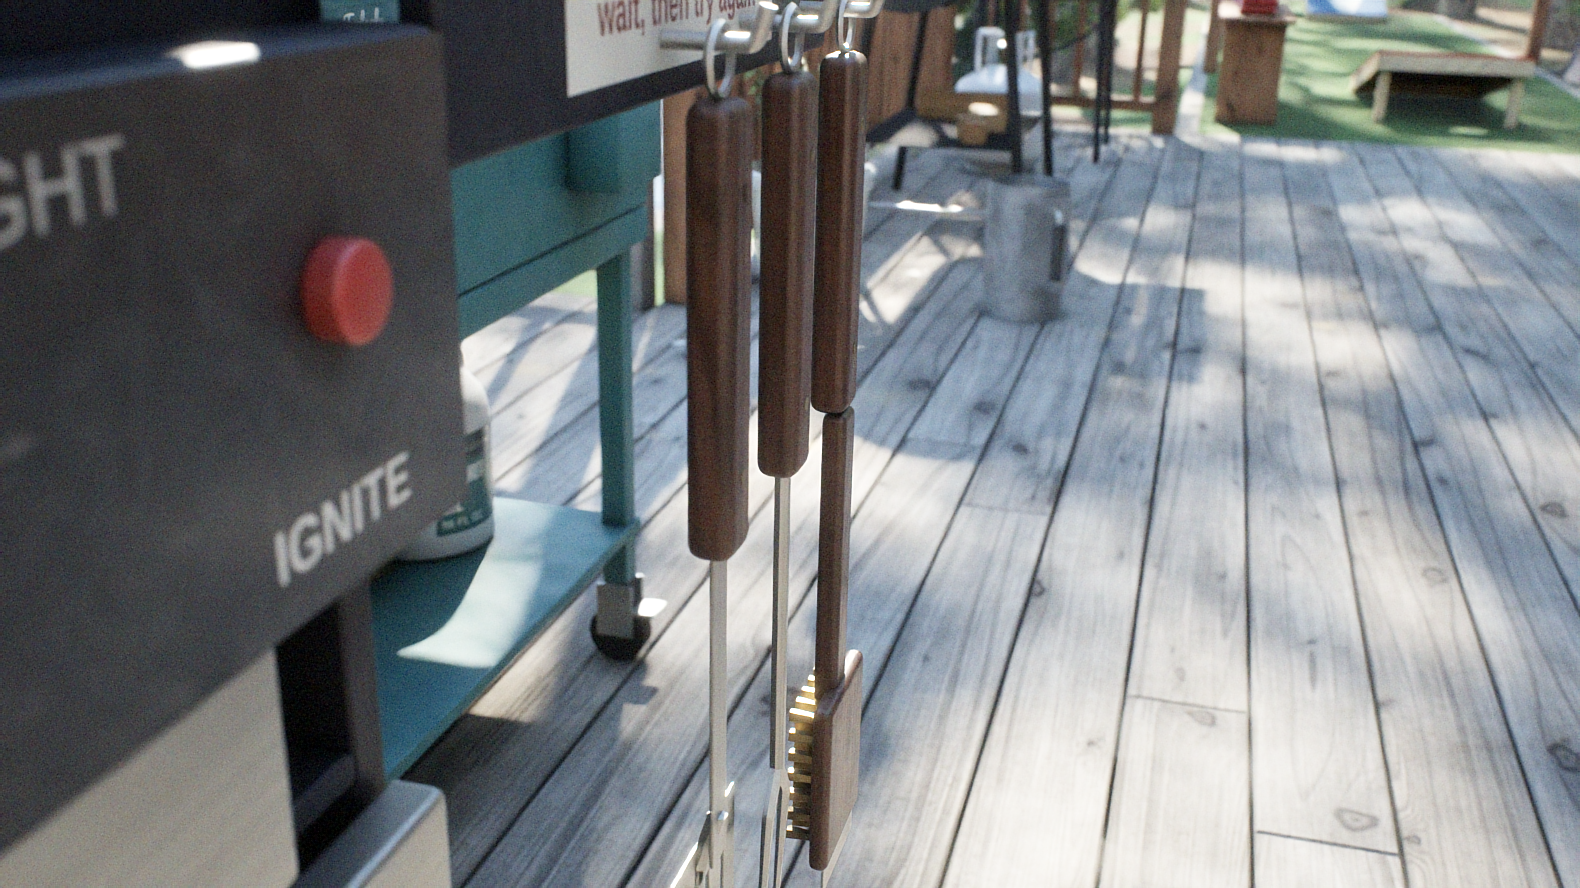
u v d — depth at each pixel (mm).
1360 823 1490
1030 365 2944
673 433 2526
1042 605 1938
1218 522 2213
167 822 296
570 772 1545
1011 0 3707
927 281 3577
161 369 264
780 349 583
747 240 499
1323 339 3171
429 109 344
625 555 1721
